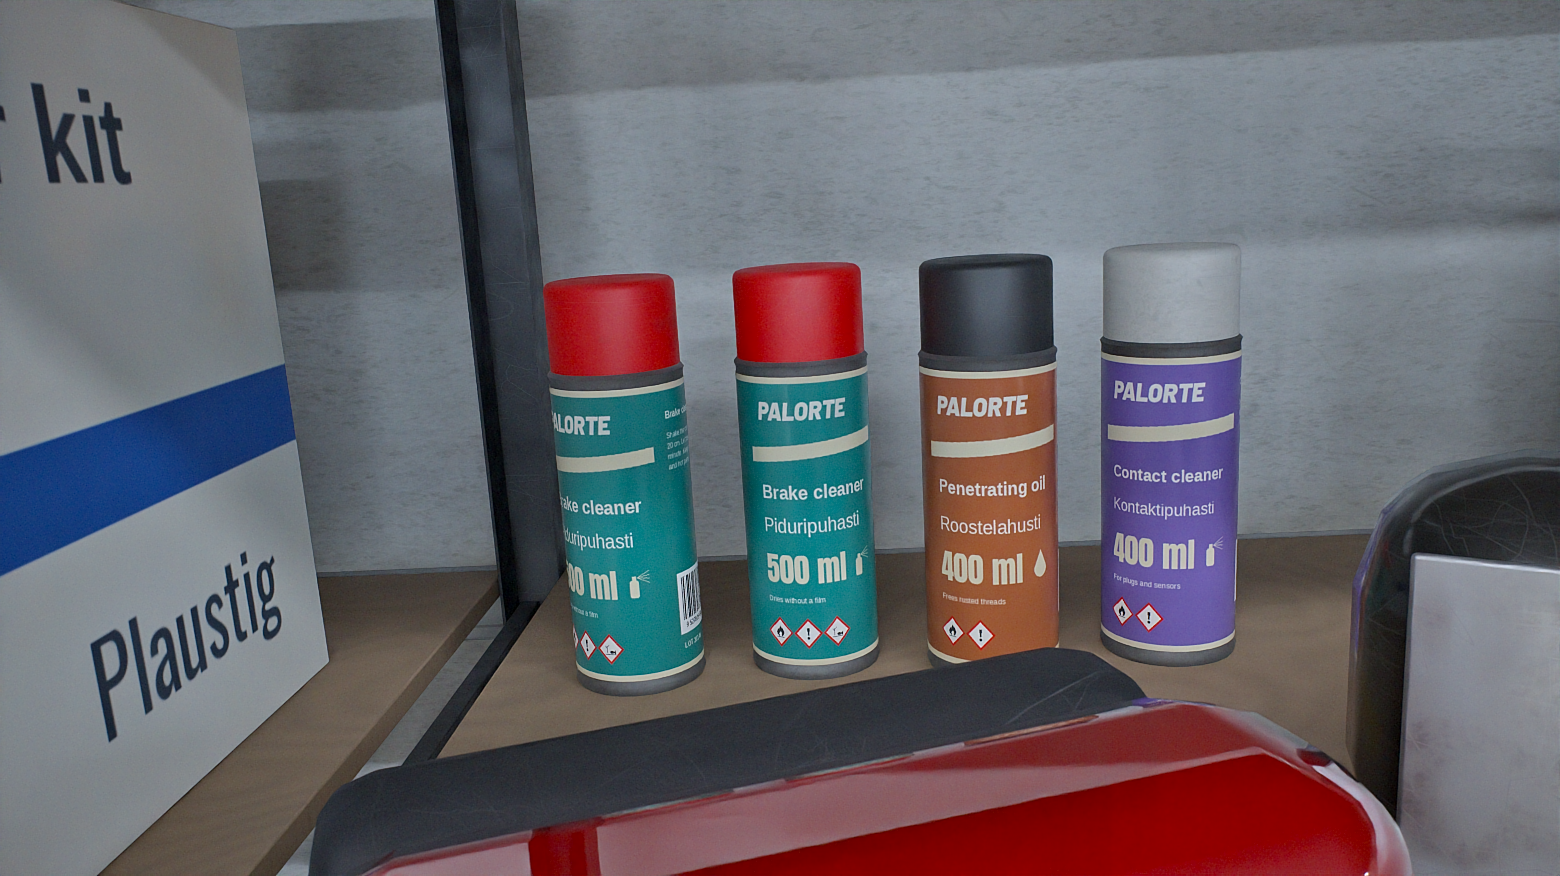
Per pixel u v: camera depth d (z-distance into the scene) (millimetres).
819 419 575
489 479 779
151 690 498
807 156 860
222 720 551
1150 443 574
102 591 469
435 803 253
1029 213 862
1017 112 847
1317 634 623
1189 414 566
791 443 577
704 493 916
